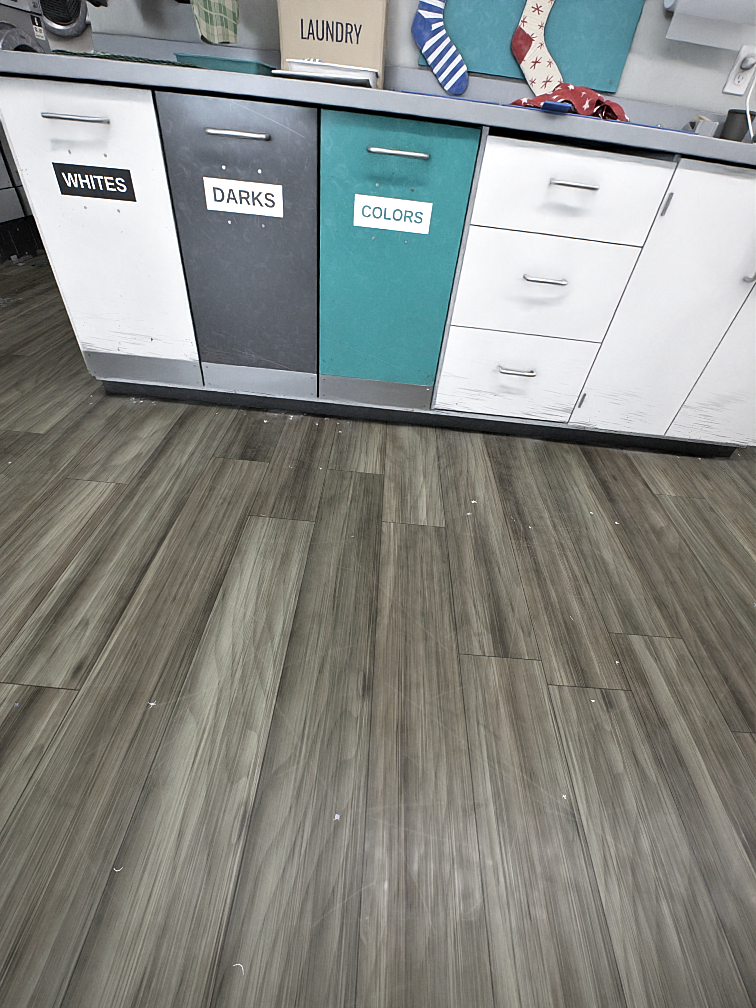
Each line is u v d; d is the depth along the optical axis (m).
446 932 0.589
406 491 1.306
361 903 0.604
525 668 0.905
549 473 1.451
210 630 0.901
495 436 1.596
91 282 1.255
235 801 0.681
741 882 0.658
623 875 0.654
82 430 1.381
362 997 0.535
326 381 1.435
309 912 0.591
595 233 1.129
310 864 0.631
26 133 1.029
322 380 1.433
